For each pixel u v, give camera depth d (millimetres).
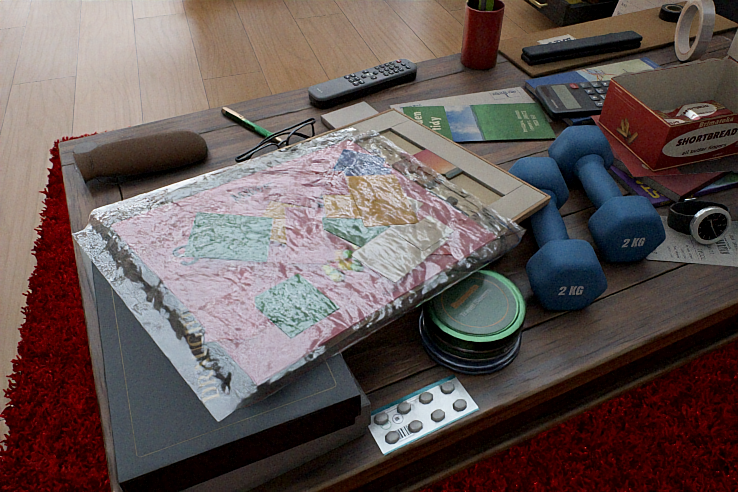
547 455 933
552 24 2200
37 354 1075
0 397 1048
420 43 2088
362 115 878
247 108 914
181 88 1860
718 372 1040
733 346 1077
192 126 877
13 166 1558
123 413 423
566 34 1089
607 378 666
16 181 1511
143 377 445
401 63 974
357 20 2236
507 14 2270
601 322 602
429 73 994
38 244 1296
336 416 440
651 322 602
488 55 985
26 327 1135
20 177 1523
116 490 478
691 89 849
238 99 1808
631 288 637
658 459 926
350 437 504
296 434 434
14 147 1624
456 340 537
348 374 446
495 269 659
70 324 1136
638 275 651
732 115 728
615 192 678
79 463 928
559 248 583
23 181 1510
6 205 1440
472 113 895
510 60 1022
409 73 963
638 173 752
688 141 735
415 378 554
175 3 2367
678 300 624
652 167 752
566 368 562
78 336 1106
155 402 429
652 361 694
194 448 403
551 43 1013
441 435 515
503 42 1065
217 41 2108
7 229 1376
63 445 960
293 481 483
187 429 413
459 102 921
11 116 1742
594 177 702
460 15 2265
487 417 532
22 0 2399
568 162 736
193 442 406
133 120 1723
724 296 627
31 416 997
